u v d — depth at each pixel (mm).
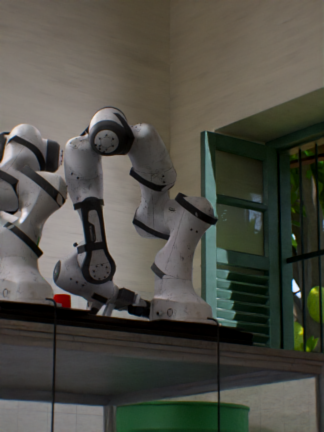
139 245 5907
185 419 4813
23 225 3259
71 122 5809
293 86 5459
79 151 3495
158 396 4347
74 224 5703
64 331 3169
